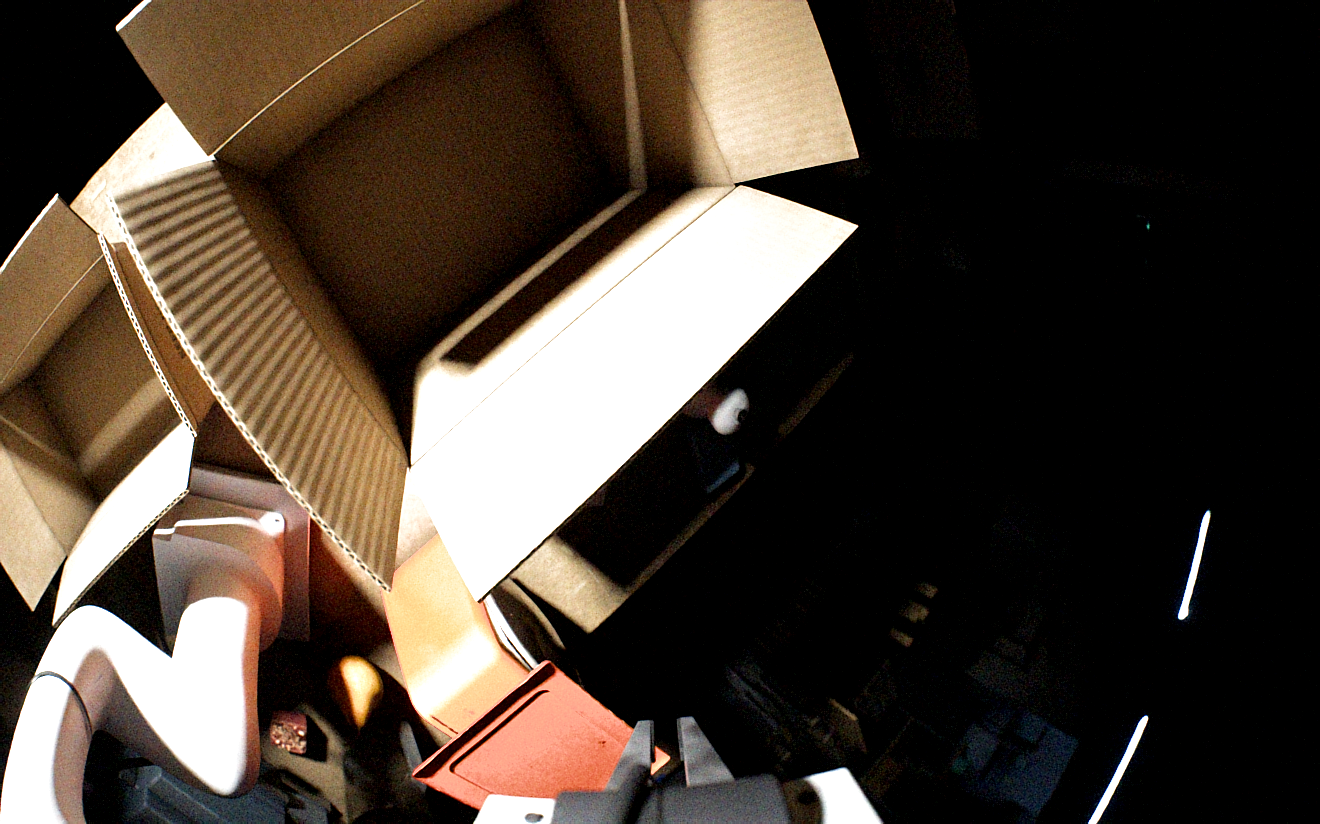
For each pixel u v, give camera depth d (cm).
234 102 20.0
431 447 32.8
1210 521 386.0
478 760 33.8
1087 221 261.2
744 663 224.7
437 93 46.3
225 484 39.4
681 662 214.7
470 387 36.5
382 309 47.8
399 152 45.6
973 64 63.7
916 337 268.6
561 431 30.0
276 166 37.8
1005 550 410.4
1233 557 364.3
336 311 41.9
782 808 10.4
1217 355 358.0
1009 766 641.2
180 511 35.1
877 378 252.4
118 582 32.3
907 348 264.8
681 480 73.9
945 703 545.0
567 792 11.8
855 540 219.5
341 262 44.6
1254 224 258.7
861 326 90.8
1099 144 223.6
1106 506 544.6
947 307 285.4
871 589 214.7
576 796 11.5
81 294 24.2
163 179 16.1
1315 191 165.0
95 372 29.8
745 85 36.2
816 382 86.3
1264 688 144.5
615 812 10.1
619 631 190.8
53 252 17.7
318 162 41.3
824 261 33.0
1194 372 397.0
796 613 216.3
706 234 38.6
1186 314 395.6
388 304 48.0
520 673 40.6
